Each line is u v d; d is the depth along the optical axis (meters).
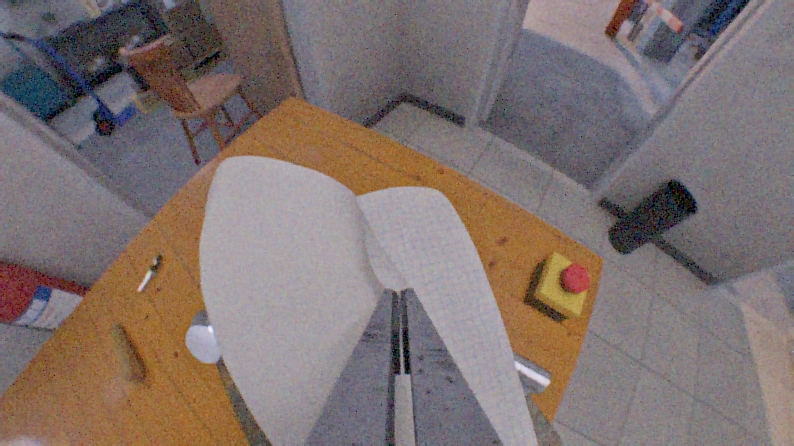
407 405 0.088
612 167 1.172
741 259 0.803
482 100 1.429
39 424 0.185
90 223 0.476
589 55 2.635
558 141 1.601
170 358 0.274
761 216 0.642
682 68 3.230
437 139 1.549
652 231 0.929
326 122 0.519
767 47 0.375
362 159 0.463
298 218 0.121
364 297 0.118
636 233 1.013
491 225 0.398
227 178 0.137
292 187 0.125
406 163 0.459
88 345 0.262
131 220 0.595
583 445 0.710
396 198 0.164
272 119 0.531
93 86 2.531
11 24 1.404
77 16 1.961
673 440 0.654
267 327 0.090
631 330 0.945
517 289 0.345
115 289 0.317
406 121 1.633
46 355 0.239
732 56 0.458
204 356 0.100
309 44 0.871
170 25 1.821
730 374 0.754
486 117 1.613
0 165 0.255
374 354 0.056
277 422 0.071
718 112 0.588
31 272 0.323
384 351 0.057
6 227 0.293
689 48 4.600
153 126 1.742
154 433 0.217
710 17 9.280
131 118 1.860
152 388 0.248
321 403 0.077
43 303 0.331
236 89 1.160
